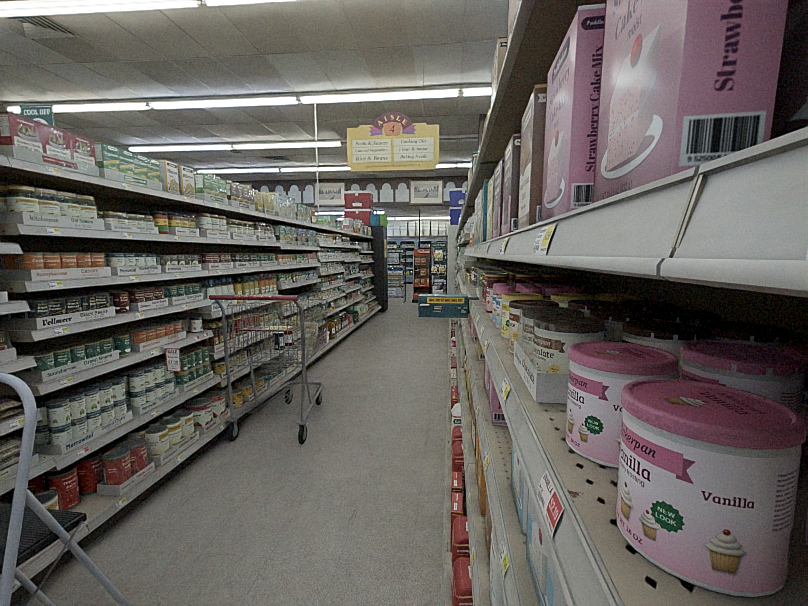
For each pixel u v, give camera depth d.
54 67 5.373
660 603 0.221
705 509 0.225
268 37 4.564
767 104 0.195
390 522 1.965
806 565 0.250
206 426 2.614
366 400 3.586
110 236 2.029
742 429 0.214
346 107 6.708
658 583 0.234
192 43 4.713
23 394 1.032
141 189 2.229
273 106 6.653
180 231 2.581
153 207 2.884
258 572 1.668
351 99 6.100
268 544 1.825
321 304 5.480
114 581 1.636
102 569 1.699
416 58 5.044
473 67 5.293
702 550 0.228
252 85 5.850
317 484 2.289
